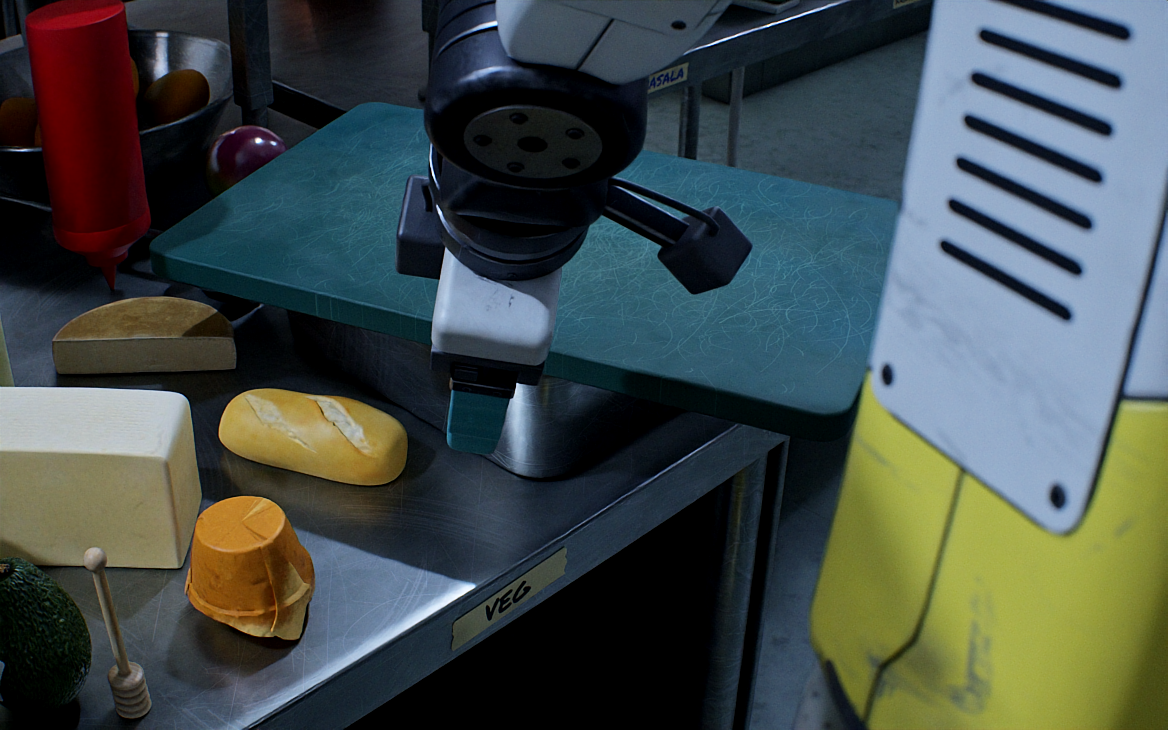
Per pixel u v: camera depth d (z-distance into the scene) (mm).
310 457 898
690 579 1242
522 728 1328
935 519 232
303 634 785
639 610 1311
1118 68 186
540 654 1457
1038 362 206
